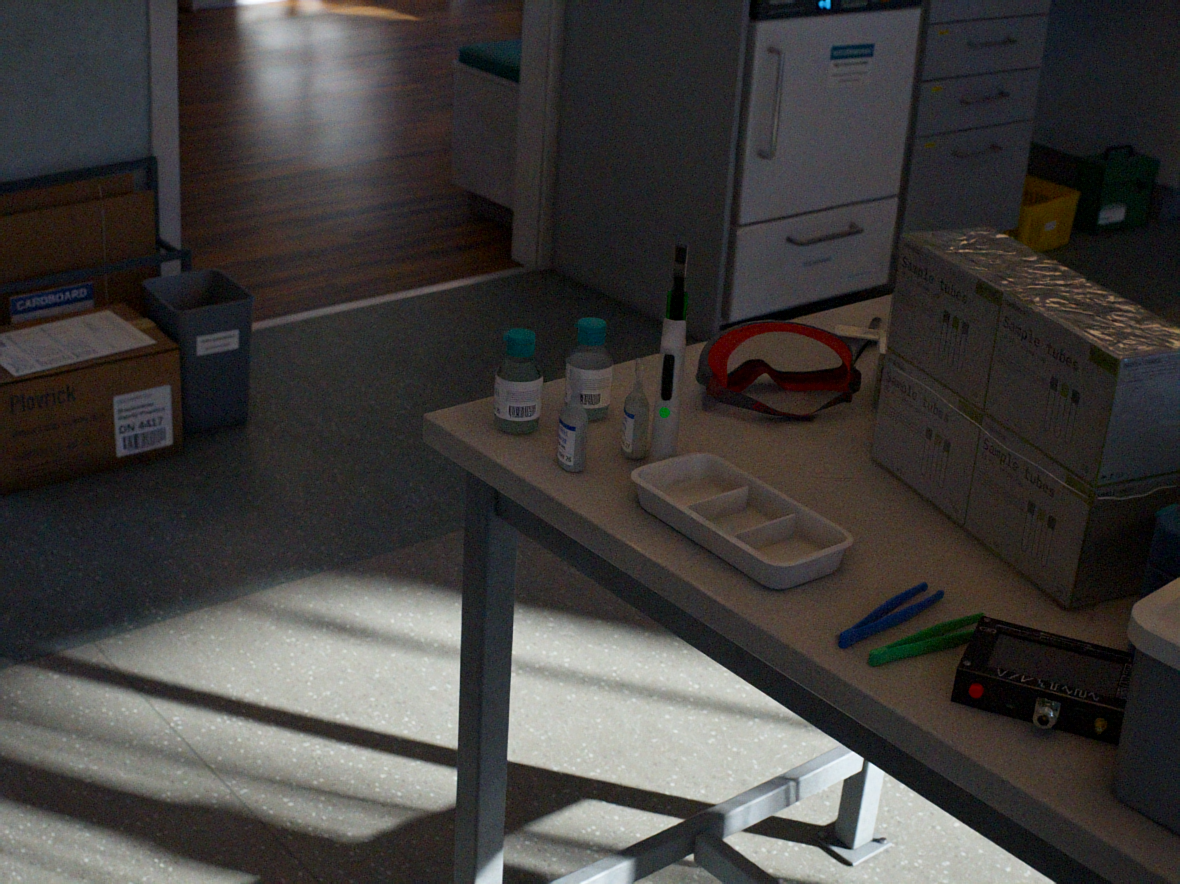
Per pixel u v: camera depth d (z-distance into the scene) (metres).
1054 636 1.265
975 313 1.423
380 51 6.679
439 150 5.405
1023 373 1.373
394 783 2.412
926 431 1.513
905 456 1.546
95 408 3.174
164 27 3.499
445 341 3.941
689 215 3.968
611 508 1.480
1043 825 1.127
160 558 2.951
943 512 1.505
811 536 1.429
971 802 1.229
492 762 1.775
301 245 4.498
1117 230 5.088
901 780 1.283
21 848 2.209
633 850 2.025
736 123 3.792
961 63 4.220
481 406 1.659
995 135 4.415
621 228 4.173
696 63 3.834
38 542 2.971
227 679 2.623
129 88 3.512
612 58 4.057
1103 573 1.356
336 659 2.698
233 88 6.024
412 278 4.312
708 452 1.595
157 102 3.554
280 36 6.857
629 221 4.143
